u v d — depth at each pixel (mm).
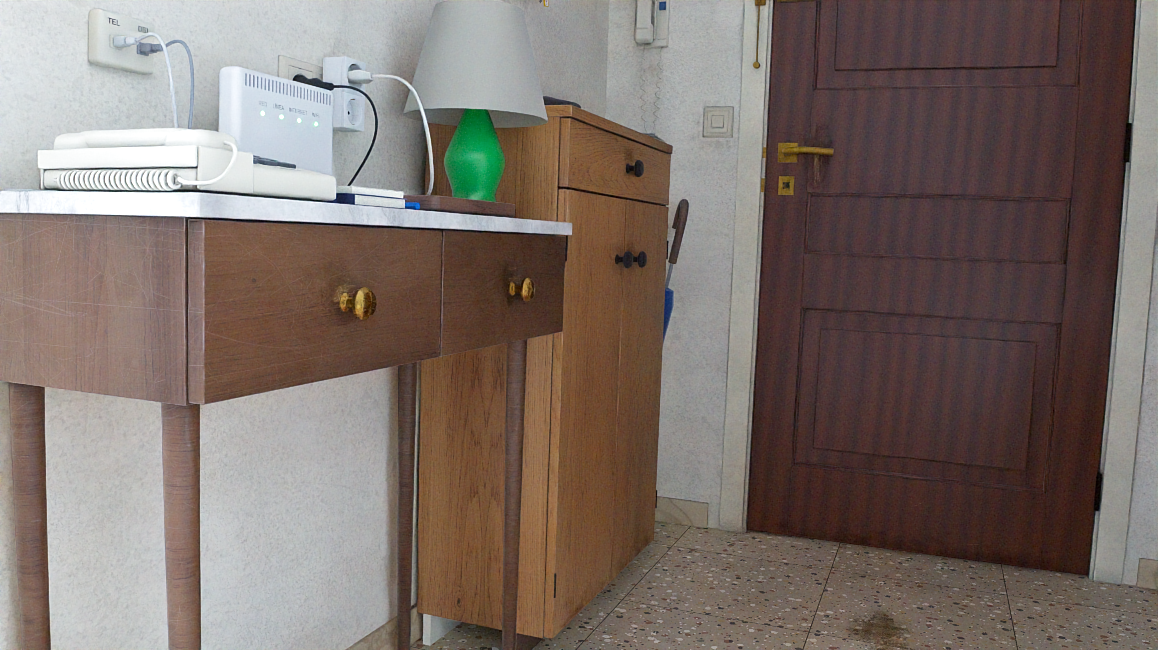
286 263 859
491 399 1649
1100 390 2164
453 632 1799
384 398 1618
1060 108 2151
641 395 2048
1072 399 2187
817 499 2427
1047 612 1987
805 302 2401
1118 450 2148
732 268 2452
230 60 1212
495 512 1663
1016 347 2229
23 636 915
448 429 1686
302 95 1156
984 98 2210
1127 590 2128
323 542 1477
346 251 946
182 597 833
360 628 1591
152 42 1061
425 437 1705
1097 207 2138
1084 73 2126
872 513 2378
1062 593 2103
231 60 1214
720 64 2435
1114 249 2131
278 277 850
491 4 1384
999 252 2237
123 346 798
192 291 767
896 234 2322
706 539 2433
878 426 2361
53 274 823
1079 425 2186
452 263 1154
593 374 1749
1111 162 2120
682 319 2523
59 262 819
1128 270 2113
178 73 1130
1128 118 2108
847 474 2394
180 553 829
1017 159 2193
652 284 2070
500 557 1667
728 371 2476
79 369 820
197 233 761
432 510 1711
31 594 910
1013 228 2222
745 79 2402
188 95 1148
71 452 1021
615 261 1820
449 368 1676
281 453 1366
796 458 2454
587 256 1678
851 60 2319
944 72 2252
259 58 1264
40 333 835
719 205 2464
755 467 2480
